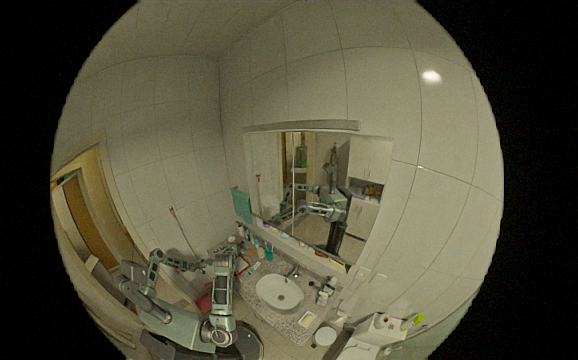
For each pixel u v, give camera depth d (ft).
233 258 2.100
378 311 1.698
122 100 1.298
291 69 1.685
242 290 2.629
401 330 0.866
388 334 0.996
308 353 2.097
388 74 0.866
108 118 1.135
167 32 0.885
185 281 3.392
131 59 0.891
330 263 2.028
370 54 0.877
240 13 1.126
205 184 3.766
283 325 1.812
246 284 2.799
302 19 1.092
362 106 1.271
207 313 3.488
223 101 3.262
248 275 3.059
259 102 2.387
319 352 2.058
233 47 2.282
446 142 0.624
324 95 1.545
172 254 3.154
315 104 1.687
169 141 2.669
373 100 1.146
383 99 1.055
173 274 3.165
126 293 0.420
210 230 4.181
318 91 1.576
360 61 1.014
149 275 1.404
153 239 2.641
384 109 1.097
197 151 3.347
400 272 1.336
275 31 1.480
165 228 2.950
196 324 0.890
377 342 1.158
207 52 2.293
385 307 1.559
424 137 0.845
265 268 3.281
